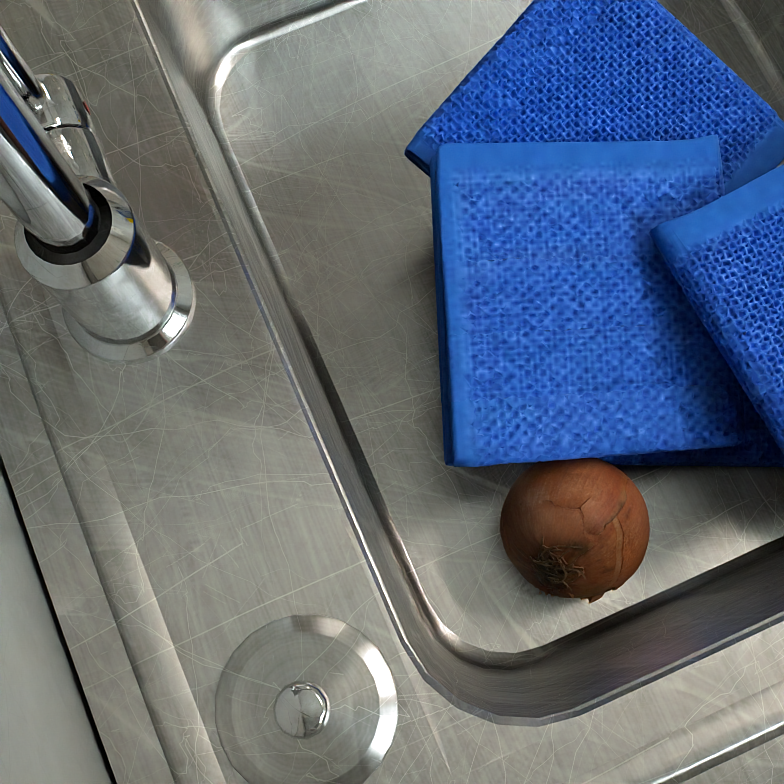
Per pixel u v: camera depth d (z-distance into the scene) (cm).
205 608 40.3
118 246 35.5
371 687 38.8
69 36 46.2
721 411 52.2
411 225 62.2
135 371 42.6
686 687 39.3
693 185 52.2
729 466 56.8
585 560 51.1
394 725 38.7
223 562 40.7
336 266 61.7
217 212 44.1
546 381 51.1
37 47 46.1
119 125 45.2
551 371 51.2
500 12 65.5
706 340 52.1
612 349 51.6
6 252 43.7
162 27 55.6
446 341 51.2
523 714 40.4
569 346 51.3
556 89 53.9
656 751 38.7
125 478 41.6
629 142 51.8
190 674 39.8
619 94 54.4
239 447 41.8
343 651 39.1
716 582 56.0
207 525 41.1
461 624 56.8
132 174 44.6
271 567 40.6
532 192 51.2
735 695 39.2
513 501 53.4
